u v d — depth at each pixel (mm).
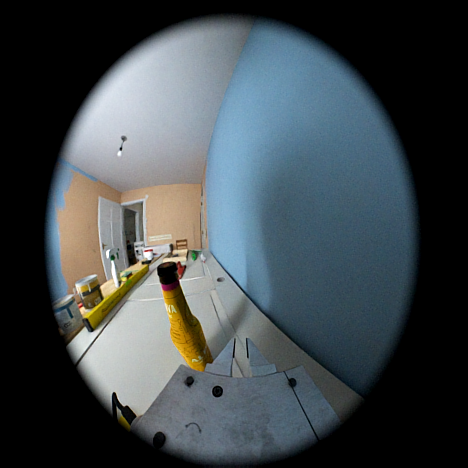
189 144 1008
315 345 88
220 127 559
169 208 2114
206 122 709
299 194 144
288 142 131
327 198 92
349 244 64
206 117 638
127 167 742
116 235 1110
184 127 687
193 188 2392
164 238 2114
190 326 86
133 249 3237
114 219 1011
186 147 1048
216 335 185
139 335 108
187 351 71
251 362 52
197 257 946
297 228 161
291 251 179
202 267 677
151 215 1856
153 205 1855
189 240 2488
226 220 559
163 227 2077
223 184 566
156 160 1031
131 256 3185
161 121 464
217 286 429
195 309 275
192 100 389
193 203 2447
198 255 1026
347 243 67
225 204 555
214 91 350
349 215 60
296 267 167
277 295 219
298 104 67
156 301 267
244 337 177
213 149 827
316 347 84
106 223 757
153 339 121
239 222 405
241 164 335
